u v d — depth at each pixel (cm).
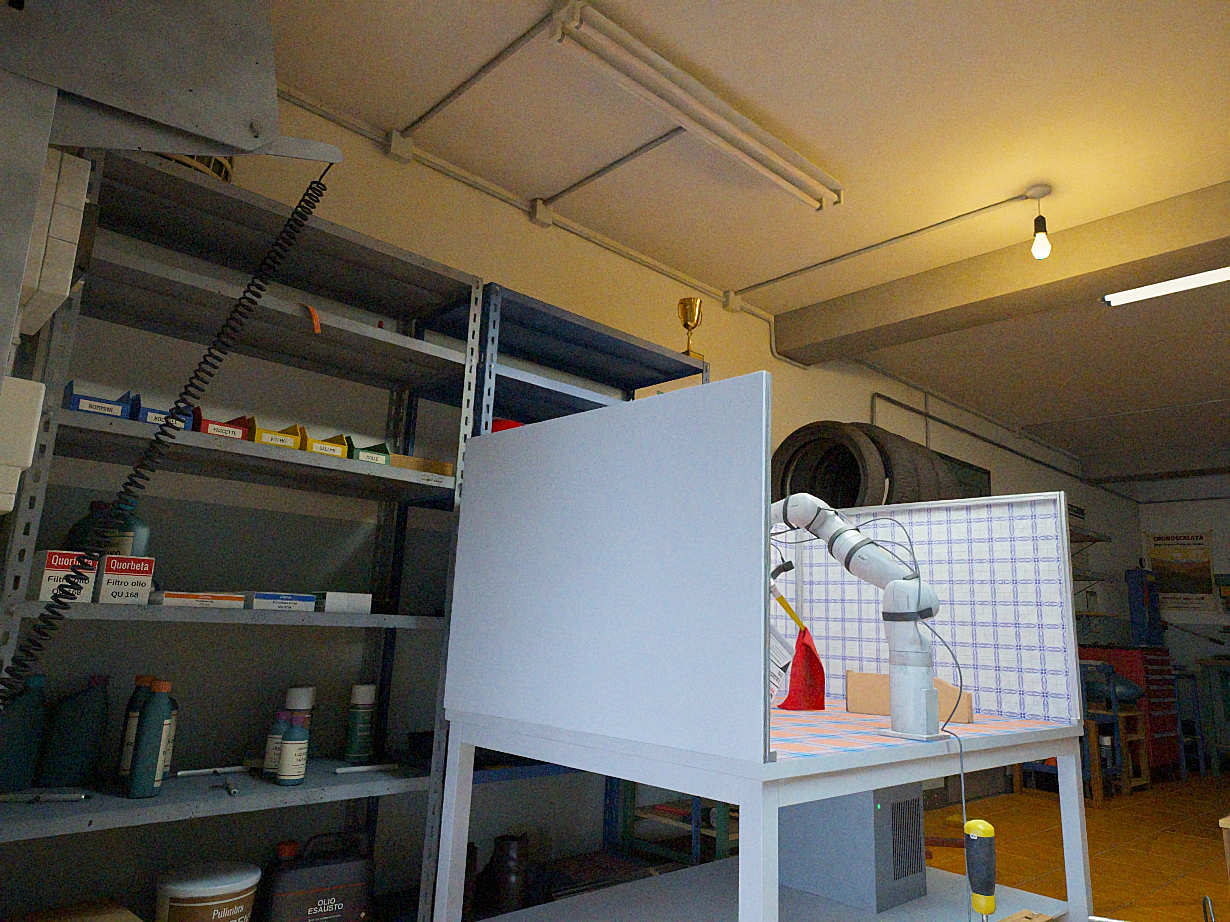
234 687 227.1
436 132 278.1
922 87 245.8
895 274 370.0
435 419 279.6
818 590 306.3
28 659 124.9
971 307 352.4
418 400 276.0
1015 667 253.9
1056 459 668.1
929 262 357.2
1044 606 251.0
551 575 181.3
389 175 278.6
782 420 417.7
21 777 184.3
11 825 157.1
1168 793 576.8
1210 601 745.2
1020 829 434.7
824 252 351.6
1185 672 660.0
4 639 195.0
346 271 240.0
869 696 236.0
